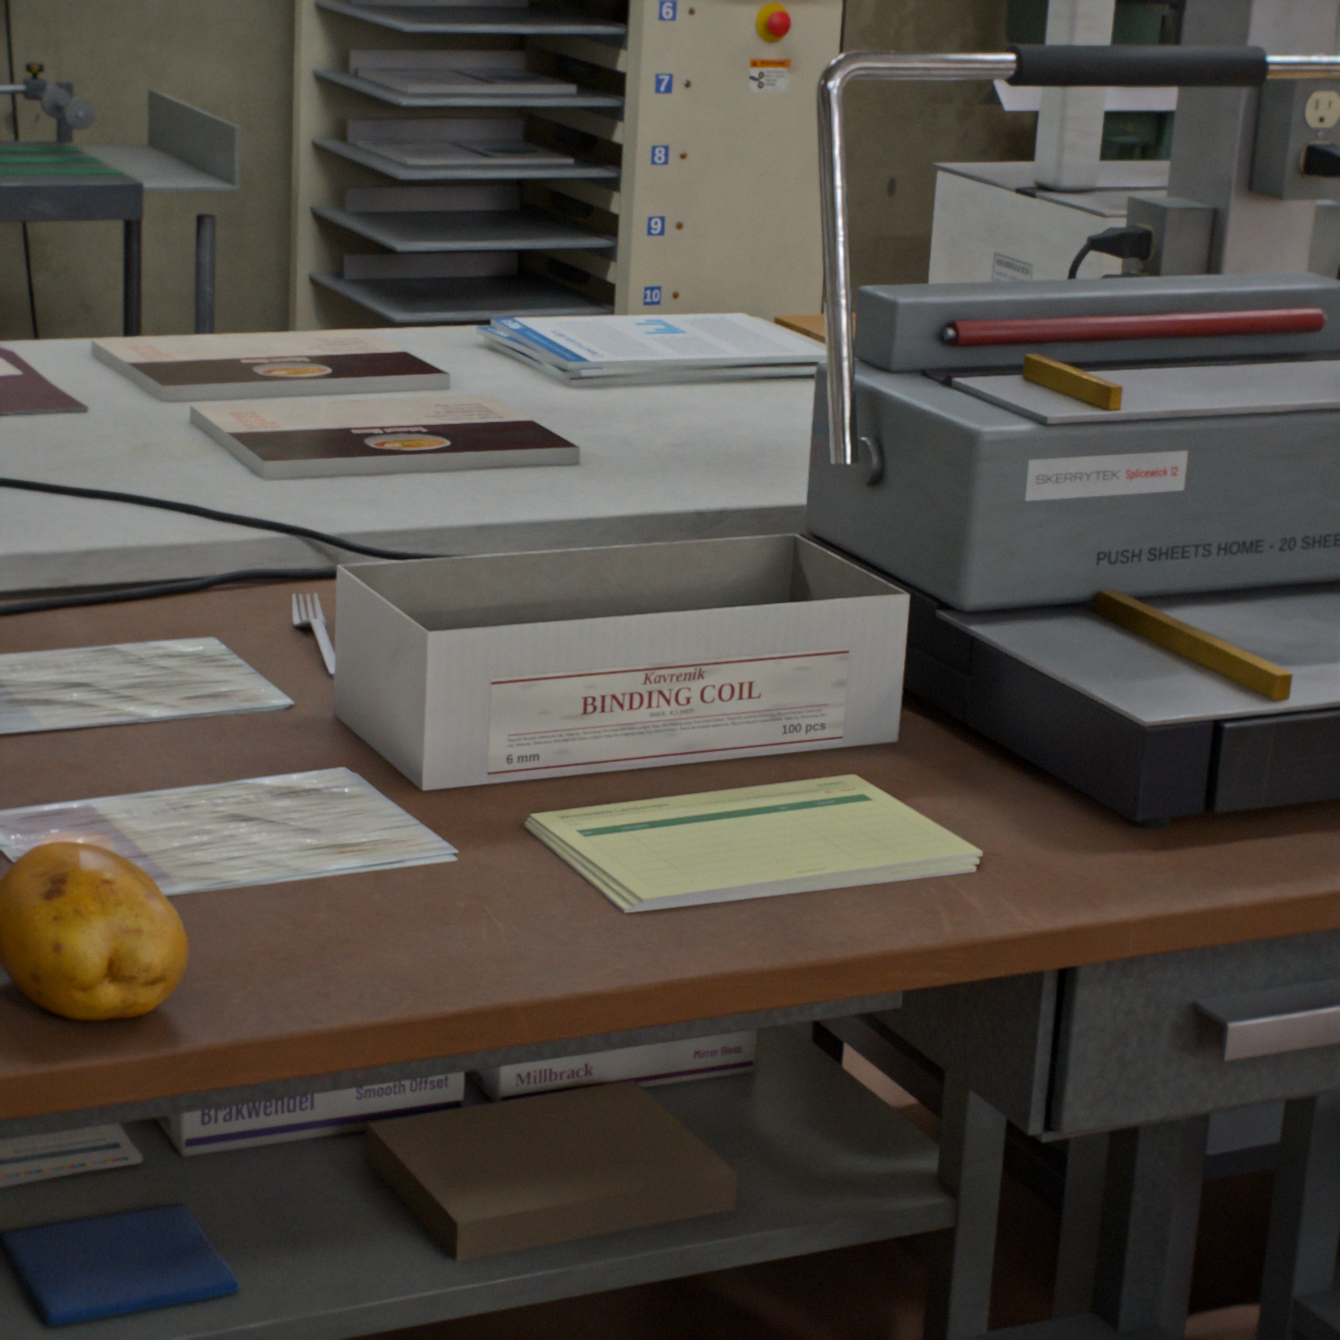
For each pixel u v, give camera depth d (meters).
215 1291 2.641
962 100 5.605
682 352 3.006
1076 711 1.837
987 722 1.928
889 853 1.735
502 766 1.831
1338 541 2.064
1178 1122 2.636
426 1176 2.805
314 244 4.986
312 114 4.922
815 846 1.739
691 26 4.679
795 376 3.045
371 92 4.679
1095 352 2.129
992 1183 2.913
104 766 1.823
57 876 1.460
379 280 4.974
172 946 1.452
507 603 1.972
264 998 1.510
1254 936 1.723
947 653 1.965
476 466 2.598
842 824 1.776
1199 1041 1.789
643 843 1.728
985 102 5.124
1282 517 2.037
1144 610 1.940
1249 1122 3.103
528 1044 1.534
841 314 2.007
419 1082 2.979
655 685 1.861
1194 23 2.544
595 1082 3.072
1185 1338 3.083
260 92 5.025
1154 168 3.239
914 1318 3.090
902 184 5.601
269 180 5.074
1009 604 1.962
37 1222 2.758
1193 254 2.542
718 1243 2.797
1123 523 1.982
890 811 1.803
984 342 2.066
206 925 1.595
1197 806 1.808
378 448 2.586
